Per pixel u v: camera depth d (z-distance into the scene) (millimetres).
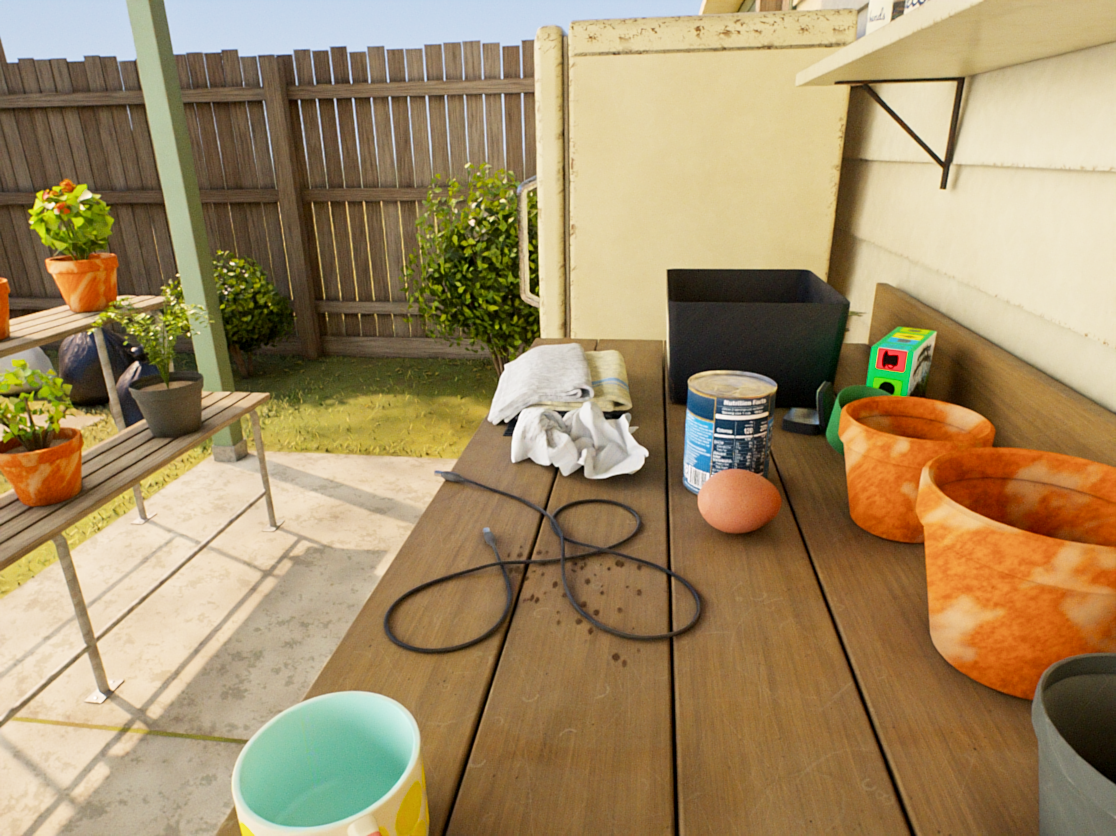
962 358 908
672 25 1387
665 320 1588
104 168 4377
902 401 697
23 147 4408
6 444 1657
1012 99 869
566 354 1100
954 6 506
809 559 639
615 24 1403
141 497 2521
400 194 4140
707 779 410
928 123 1133
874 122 1421
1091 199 712
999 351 834
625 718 455
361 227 4287
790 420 902
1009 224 868
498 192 3356
